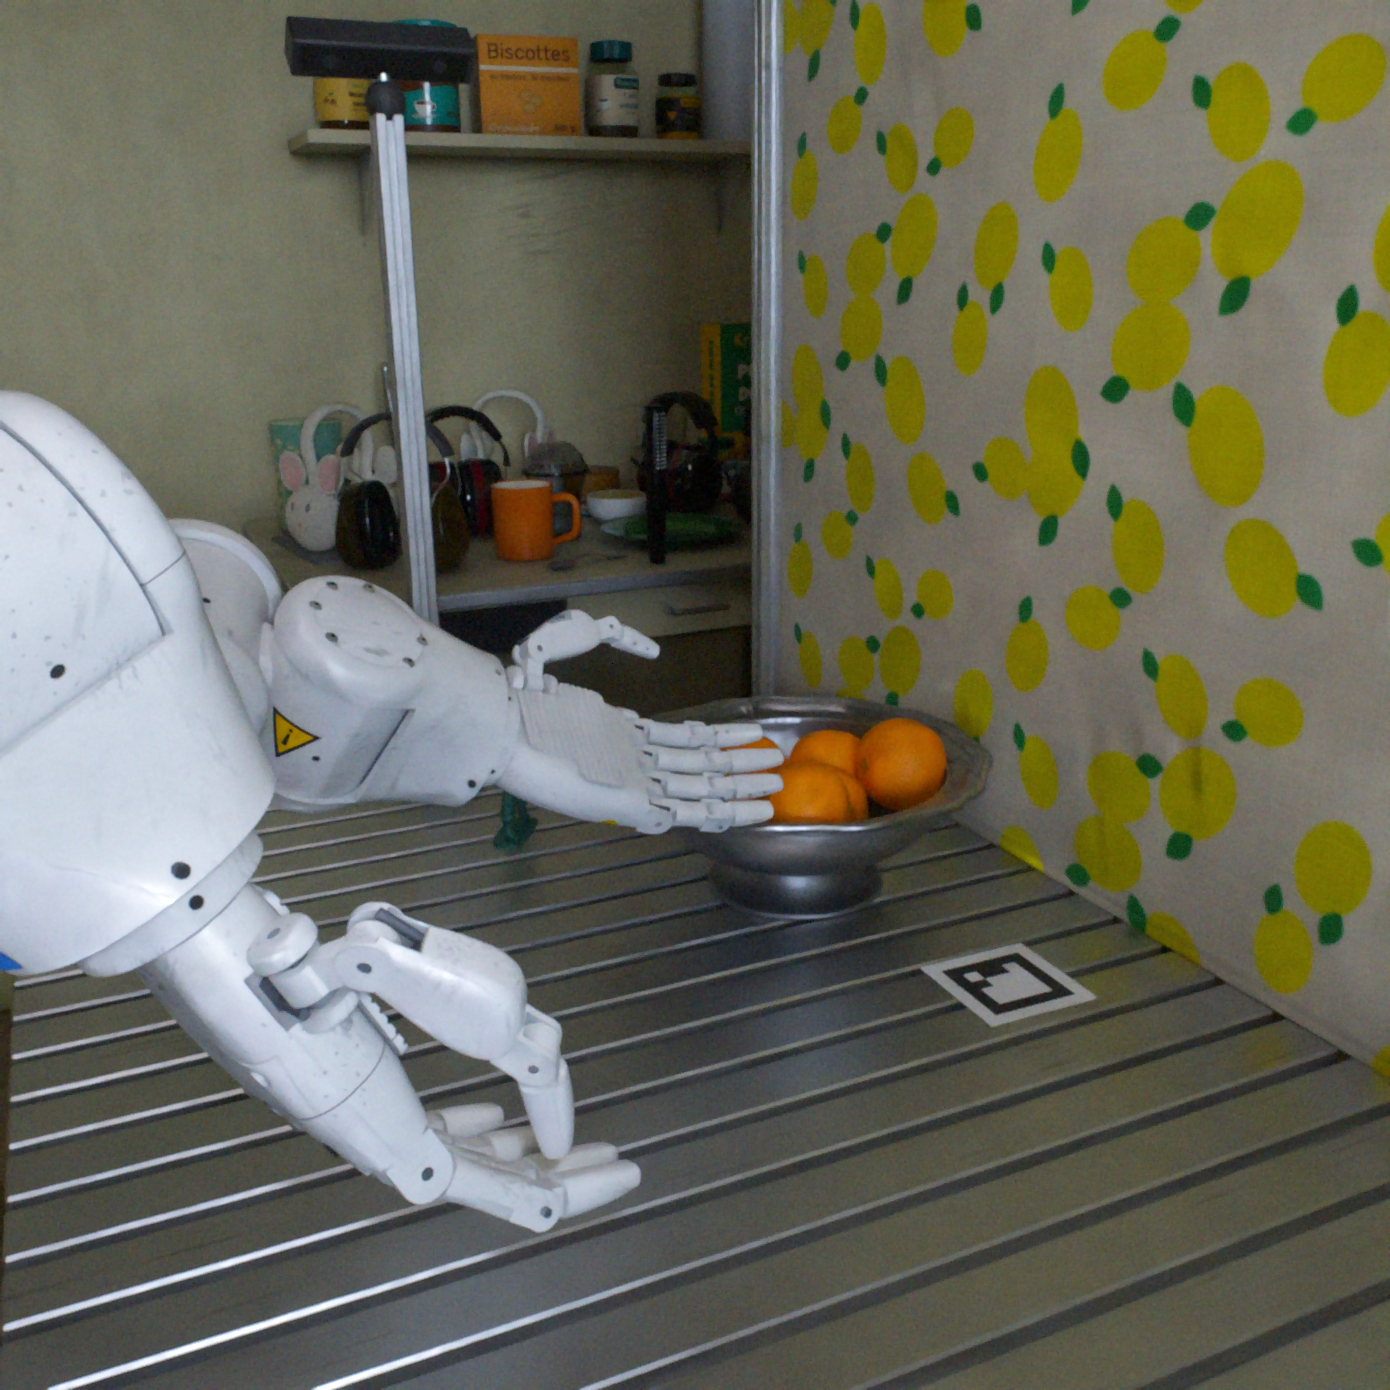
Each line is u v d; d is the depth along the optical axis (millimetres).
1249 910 747
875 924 843
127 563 313
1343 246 637
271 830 999
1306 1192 595
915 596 1006
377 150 936
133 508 310
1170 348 744
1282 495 689
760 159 1089
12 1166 623
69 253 1926
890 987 769
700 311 2340
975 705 956
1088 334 801
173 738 324
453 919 856
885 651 1055
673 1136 642
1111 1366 503
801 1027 729
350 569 1739
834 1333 520
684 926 843
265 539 1941
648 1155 626
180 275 1992
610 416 2323
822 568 1127
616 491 2051
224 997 337
